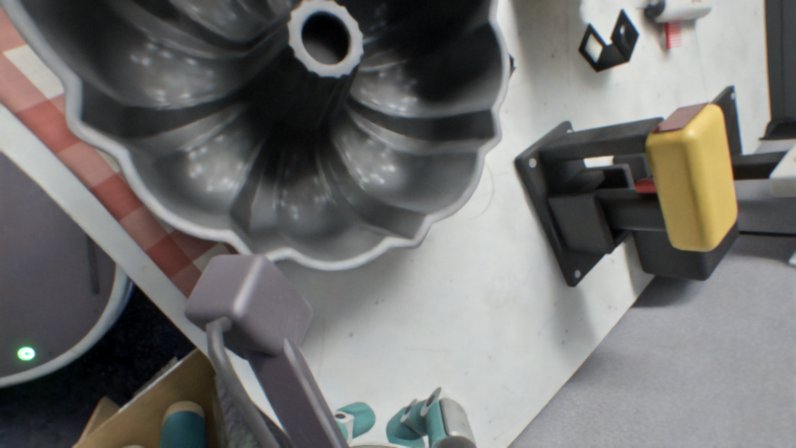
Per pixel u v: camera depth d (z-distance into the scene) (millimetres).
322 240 286
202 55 247
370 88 314
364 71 304
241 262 87
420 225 266
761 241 567
